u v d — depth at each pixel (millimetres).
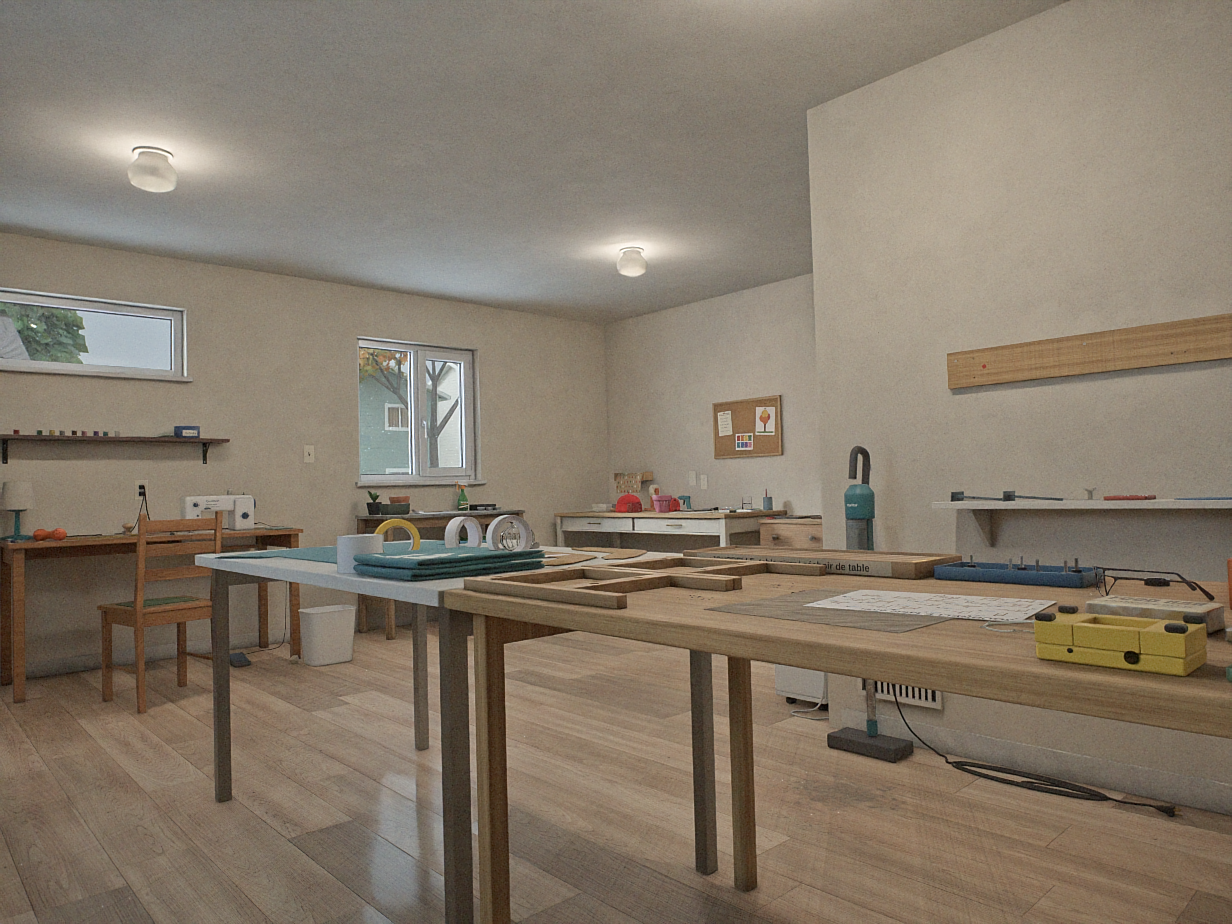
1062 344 2500
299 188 3879
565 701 3614
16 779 2744
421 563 1618
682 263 5378
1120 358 2383
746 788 1879
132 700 3815
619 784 2577
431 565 1628
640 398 6964
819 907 1788
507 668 4323
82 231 4389
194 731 3281
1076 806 2291
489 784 1414
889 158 2951
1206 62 2243
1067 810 2266
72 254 4576
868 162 3013
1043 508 2399
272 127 3229
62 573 4478
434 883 1948
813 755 2800
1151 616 878
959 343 2759
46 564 4430
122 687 4090
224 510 4689
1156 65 2332
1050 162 2546
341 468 5594
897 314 2926
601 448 7214
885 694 2932
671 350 6700
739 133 3410
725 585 1327
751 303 6097
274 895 1906
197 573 3814
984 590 1251
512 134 3361
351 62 2761
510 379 6584
